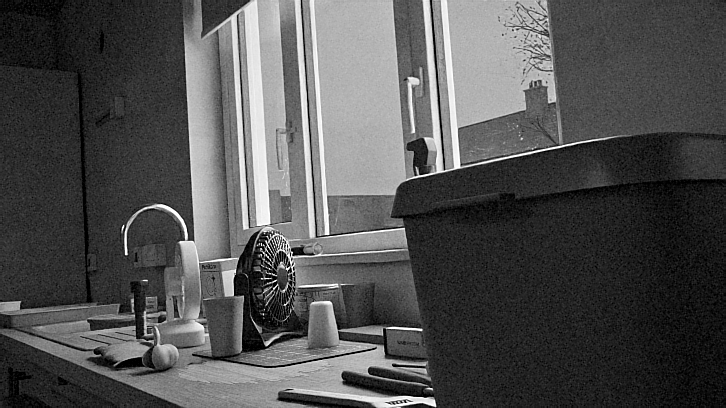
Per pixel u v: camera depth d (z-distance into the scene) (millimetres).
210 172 2461
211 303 1159
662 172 374
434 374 538
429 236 525
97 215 3466
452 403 521
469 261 490
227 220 2480
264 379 941
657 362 386
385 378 814
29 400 1419
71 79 3653
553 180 412
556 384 433
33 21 4137
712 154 395
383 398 714
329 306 1218
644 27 985
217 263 1827
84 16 3622
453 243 503
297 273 1816
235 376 982
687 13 933
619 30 1019
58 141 3584
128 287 3053
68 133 3617
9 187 3428
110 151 3254
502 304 467
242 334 1230
